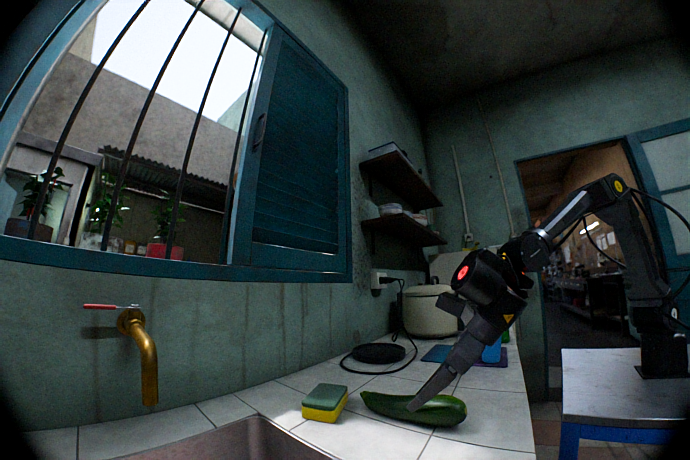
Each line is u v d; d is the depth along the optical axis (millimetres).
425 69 1938
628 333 2123
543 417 1127
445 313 862
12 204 1659
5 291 168
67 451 145
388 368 591
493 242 1834
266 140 648
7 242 178
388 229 1074
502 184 1861
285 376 535
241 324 482
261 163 621
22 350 170
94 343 255
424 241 1410
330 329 722
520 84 1876
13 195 1650
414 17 1454
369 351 714
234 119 6867
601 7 1032
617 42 1244
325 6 1099
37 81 229
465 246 1880
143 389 175
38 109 2197
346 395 406
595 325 2881
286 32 777
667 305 249
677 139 957
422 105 2416
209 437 274
